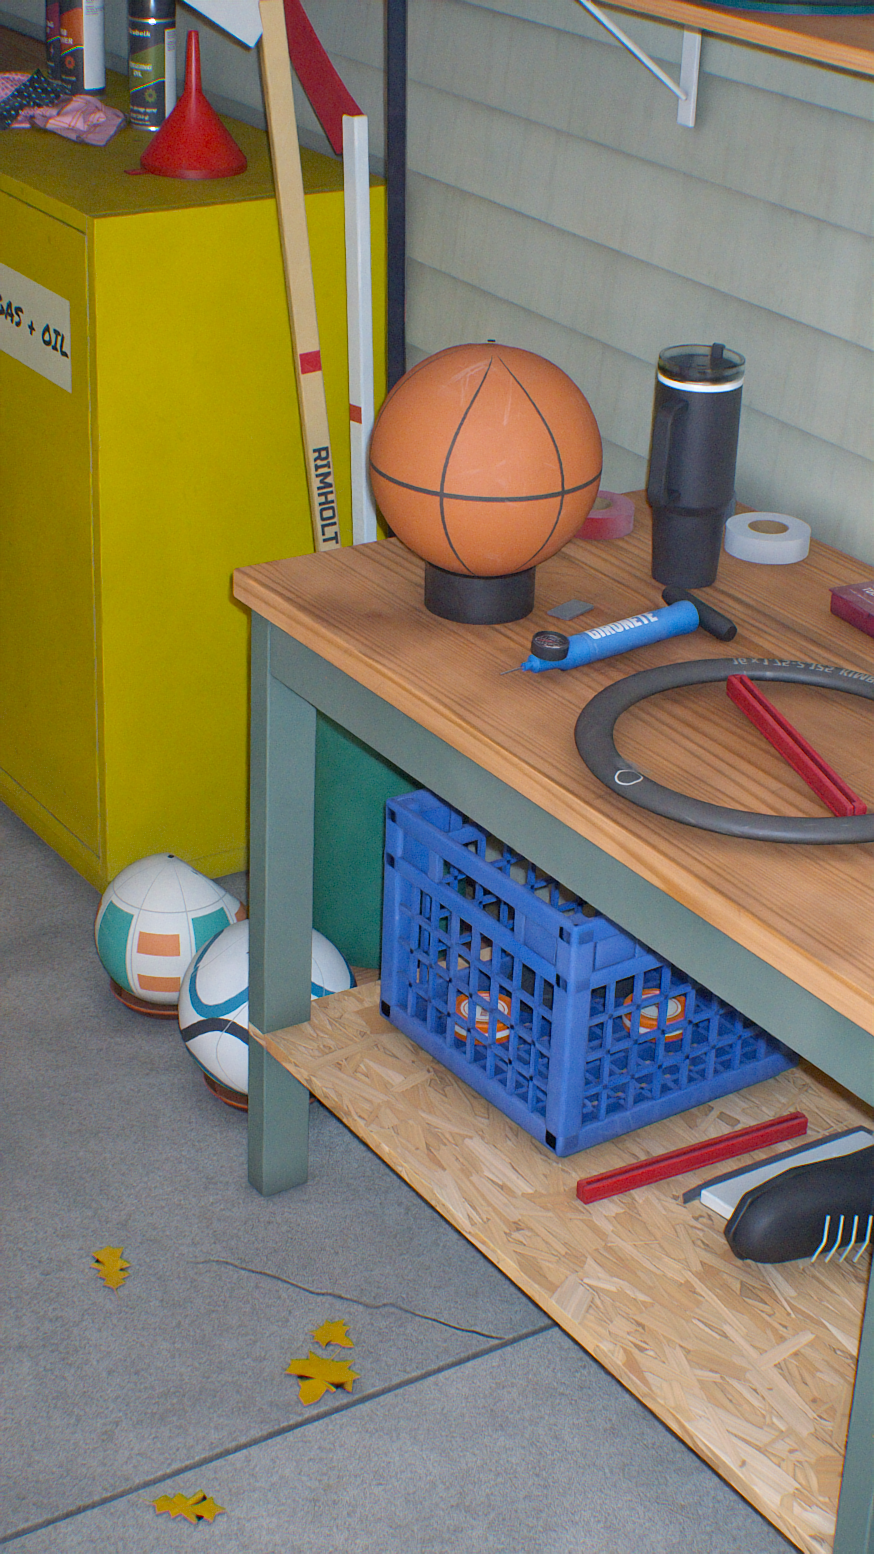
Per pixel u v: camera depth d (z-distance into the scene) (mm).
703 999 2885
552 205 3067
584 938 2507
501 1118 2695
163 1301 2746
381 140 3353
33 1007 3273
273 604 2574
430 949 2730
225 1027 2982
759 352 2810
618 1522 2468
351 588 2594
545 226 3104
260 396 3329
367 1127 2670
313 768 2719
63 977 3343
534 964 2567
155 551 3332
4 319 3387
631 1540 2446
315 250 3289
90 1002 3290
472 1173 2603
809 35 2200
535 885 2906
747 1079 2742
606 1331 2383
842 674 2383
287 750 2690
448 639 2486
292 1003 2832
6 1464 2507
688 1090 2691
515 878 3462
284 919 2778
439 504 2415
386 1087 2740
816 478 2776
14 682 3627
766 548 2695
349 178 3115
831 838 2097
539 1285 2441
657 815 2163
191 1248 2832
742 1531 2463
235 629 3450
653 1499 2499
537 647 2393
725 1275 2466
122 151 3432
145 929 3179
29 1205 2892
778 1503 2182
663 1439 2578
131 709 3407
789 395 2778
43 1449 2529
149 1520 2445
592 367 3078
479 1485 2507
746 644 2504
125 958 3196
